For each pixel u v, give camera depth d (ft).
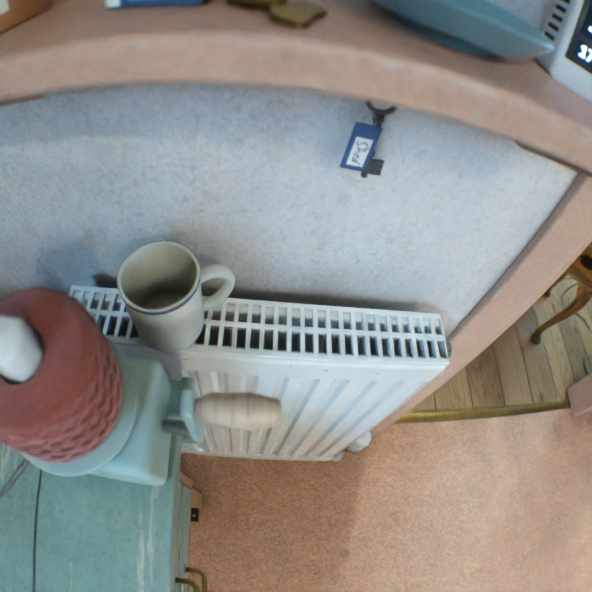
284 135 0.924
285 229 1.221
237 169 1.017
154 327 1.048
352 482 3.291
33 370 0.508
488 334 1.730
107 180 1.024
